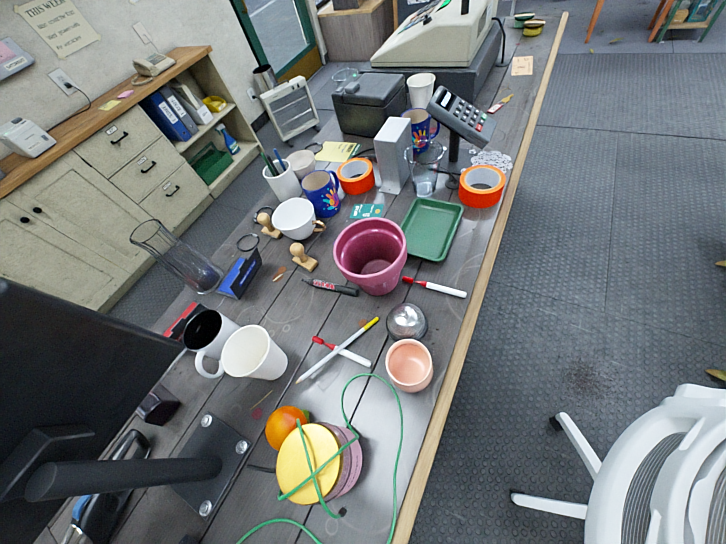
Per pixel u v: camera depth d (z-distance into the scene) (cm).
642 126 197.7
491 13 92.9
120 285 196.2
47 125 170.0
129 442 48.7
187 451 50.4
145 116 182.0
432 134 85.4
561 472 107.3
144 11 194.8
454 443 118.9
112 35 184.1
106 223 179.6
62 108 173.5
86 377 31.4
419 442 45.0
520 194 185.9
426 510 108.9
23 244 149.9
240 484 46.6
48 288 163.8
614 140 196.2
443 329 54.3
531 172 194.7
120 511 46.8
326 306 62.1
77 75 175.2
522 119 84.5
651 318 130.4
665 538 45.2
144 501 47.9
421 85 92.9
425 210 71.5
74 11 166.3
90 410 33.9
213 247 215.2
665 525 46.1
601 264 149.2
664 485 50.3
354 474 39.6
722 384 112.2
